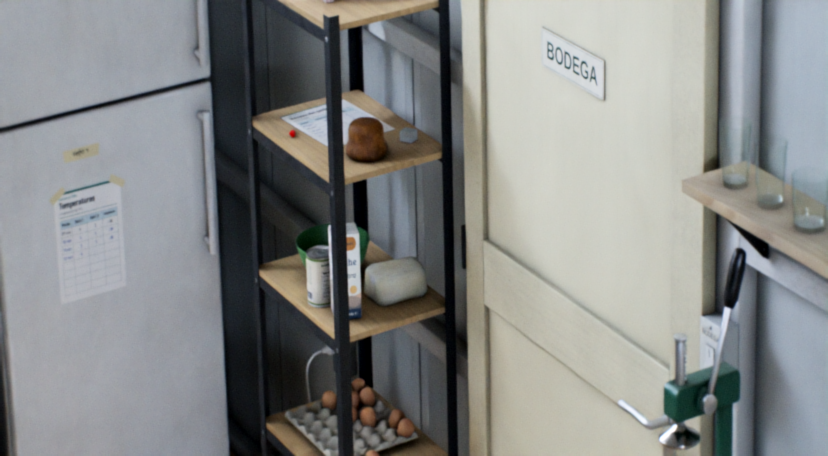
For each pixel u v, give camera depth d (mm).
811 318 4802
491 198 5740
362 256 6146
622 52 5121
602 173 5273
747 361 4986
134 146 6467
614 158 5219
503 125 5631
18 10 6194
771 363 4951
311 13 5731
